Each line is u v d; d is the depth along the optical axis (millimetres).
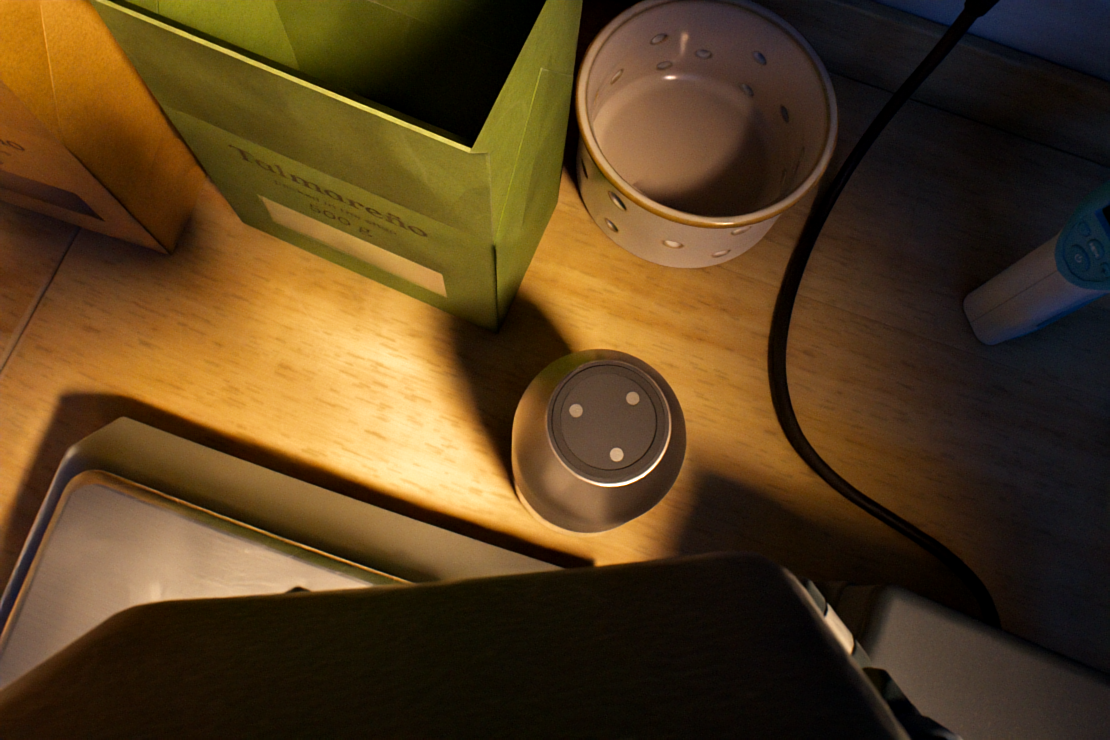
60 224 485
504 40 372
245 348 463
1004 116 516
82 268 476
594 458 311
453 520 433
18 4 310
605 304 478
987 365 470
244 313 470
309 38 445
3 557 417
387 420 451
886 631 297
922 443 454
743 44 480
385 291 477
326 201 389
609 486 308
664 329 474
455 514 435
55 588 335
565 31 320
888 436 455
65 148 362
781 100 485
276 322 469
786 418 449
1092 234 377
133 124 408
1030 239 499
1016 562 431
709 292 482
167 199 459
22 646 326
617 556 429
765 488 443
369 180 342
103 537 344
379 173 331
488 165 284
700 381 463
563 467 311
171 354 460
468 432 450
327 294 475
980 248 496
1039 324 445
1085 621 420
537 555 428
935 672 292
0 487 430
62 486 371
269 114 325
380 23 402
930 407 461
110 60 376
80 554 341
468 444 448
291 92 298
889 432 455
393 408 454
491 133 267
